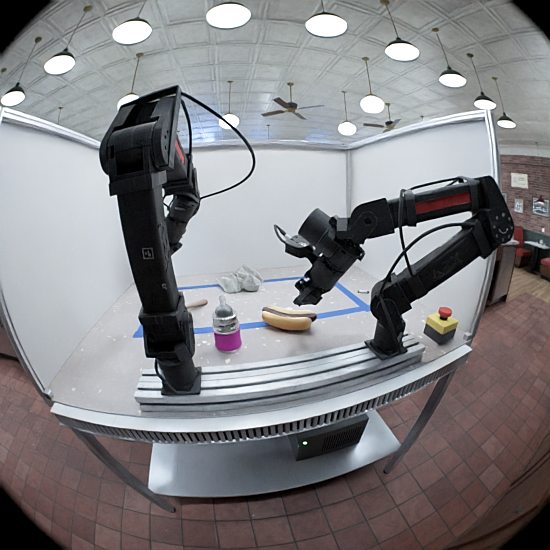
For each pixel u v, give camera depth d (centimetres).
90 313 55.4
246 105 453.7
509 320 179.1
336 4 115.7
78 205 49.7
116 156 19.2
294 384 35.8
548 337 121.5
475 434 74.6
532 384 83.6
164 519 45.3
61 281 41.6
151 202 23.4
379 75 275.1
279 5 125.3
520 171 362.3
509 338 149.1
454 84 139.4
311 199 108.1
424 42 144.0
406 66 222.6
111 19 72.1
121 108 20.7
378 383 39.3
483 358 136.7
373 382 39.4
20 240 25.0
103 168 19.8
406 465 74.1
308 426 34.2
